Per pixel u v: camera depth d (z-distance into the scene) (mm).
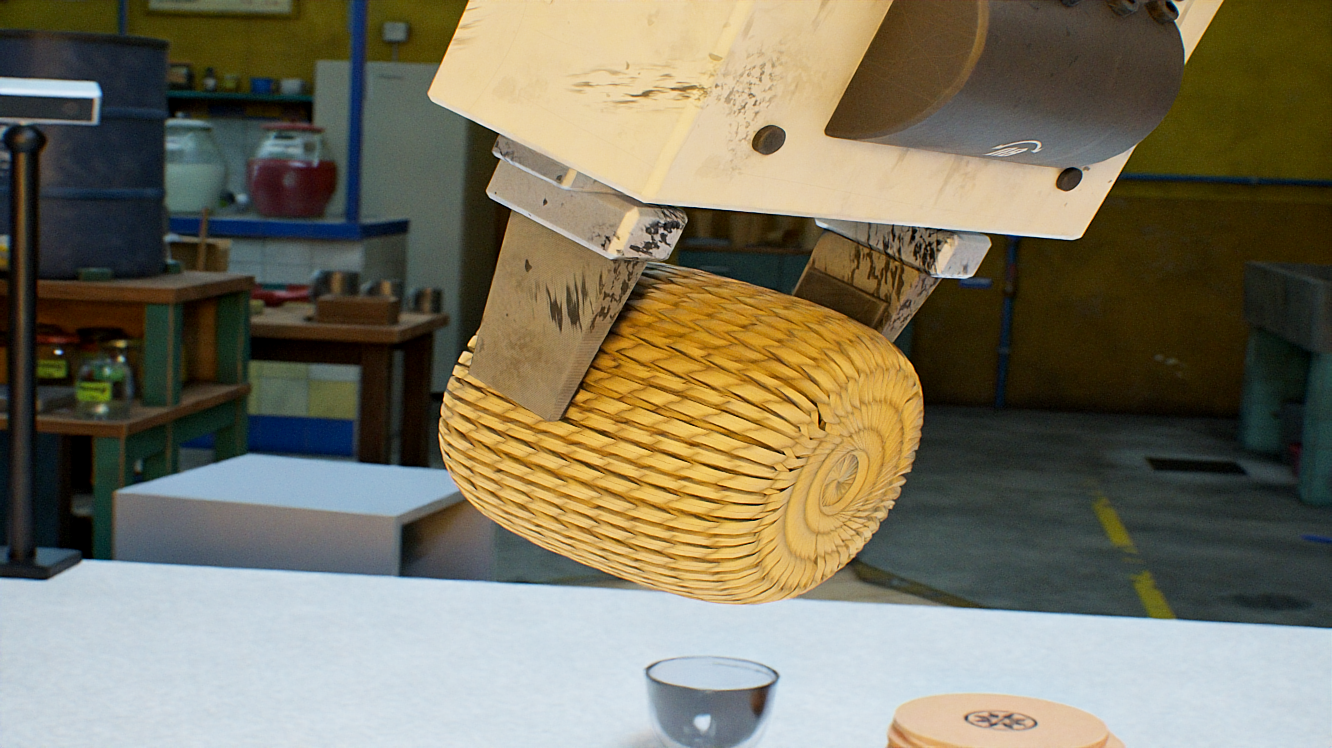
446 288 7629
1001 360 7969
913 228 404
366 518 2008
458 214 7579
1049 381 8029
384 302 3732
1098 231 7915
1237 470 6595
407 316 3977
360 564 2017
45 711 1023
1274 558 5118
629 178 312
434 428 6944
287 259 6176
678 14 305
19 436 1329
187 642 1174
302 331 3730
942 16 314
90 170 2760
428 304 4047
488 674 1126
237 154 8256
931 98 315
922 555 4995
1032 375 8033
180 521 2065
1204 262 7886
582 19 318
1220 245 7869
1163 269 7909
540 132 324
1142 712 1095
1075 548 5158
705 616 1287
